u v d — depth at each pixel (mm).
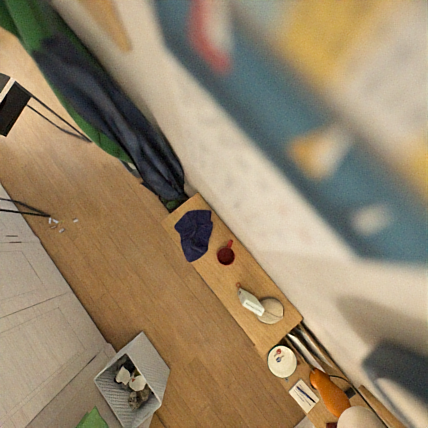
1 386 934
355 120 71
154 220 1788
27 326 1206
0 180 1862
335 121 77
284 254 315
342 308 254
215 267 728
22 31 388
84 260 1739
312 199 128
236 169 209
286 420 1534
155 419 1508
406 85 53
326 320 395
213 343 1625
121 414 1294
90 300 1687
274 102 98
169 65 172
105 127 394
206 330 1641
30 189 1845
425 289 107
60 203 1821
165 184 734
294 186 136
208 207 763
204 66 128
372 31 51
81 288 1703
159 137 467
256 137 134
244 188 228
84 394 1209
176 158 589
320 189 114
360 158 79
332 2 54
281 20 69
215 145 213
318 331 625
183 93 189
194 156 333
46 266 1636
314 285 291
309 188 123
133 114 401
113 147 670
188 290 1691
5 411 890
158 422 1512
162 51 180
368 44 54
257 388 1571
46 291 1477
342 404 693
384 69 55
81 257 1744
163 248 1748
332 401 714
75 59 261
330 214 122
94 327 1621
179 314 1662
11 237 1540
